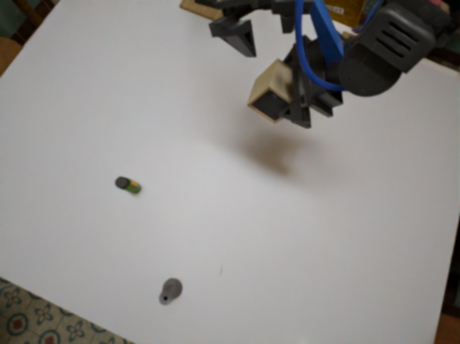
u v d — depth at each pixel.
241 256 0.623
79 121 0.683
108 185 0.646
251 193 0.662
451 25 0.211
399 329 0.601
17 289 1.204
